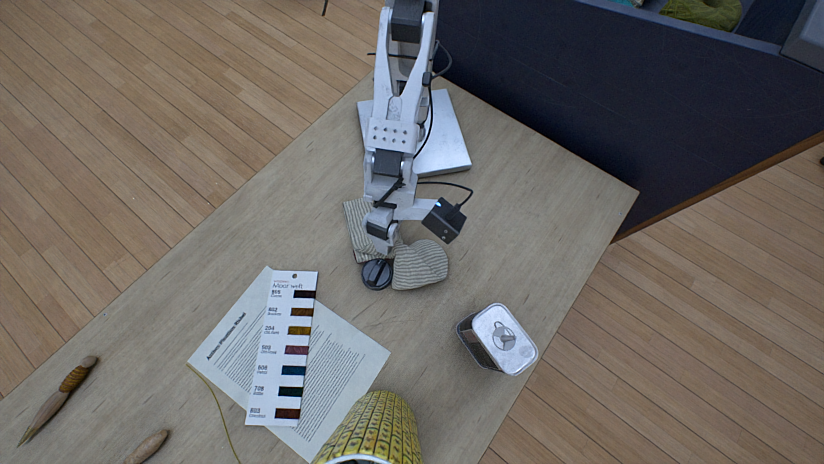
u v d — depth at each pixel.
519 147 0.538
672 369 1.147
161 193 1.408
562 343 1.179
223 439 0.383
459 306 0.441
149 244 1.320
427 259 0.433
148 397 0.400
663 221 1.360
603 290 1.251
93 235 1.335
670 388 1.124
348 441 0.201
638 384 1.129
